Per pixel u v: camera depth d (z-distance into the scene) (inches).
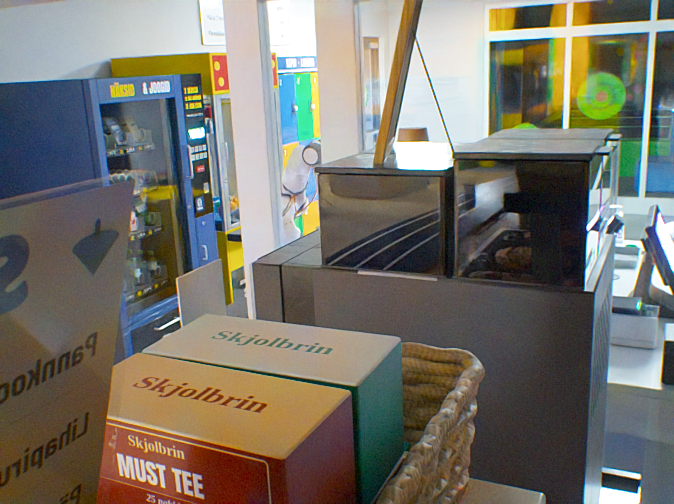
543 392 39.87
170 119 158.73
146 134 161.49
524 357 39.82
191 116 159.94
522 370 40.07
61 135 137.90
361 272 43.03
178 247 166.45
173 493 13.01
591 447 42.78
